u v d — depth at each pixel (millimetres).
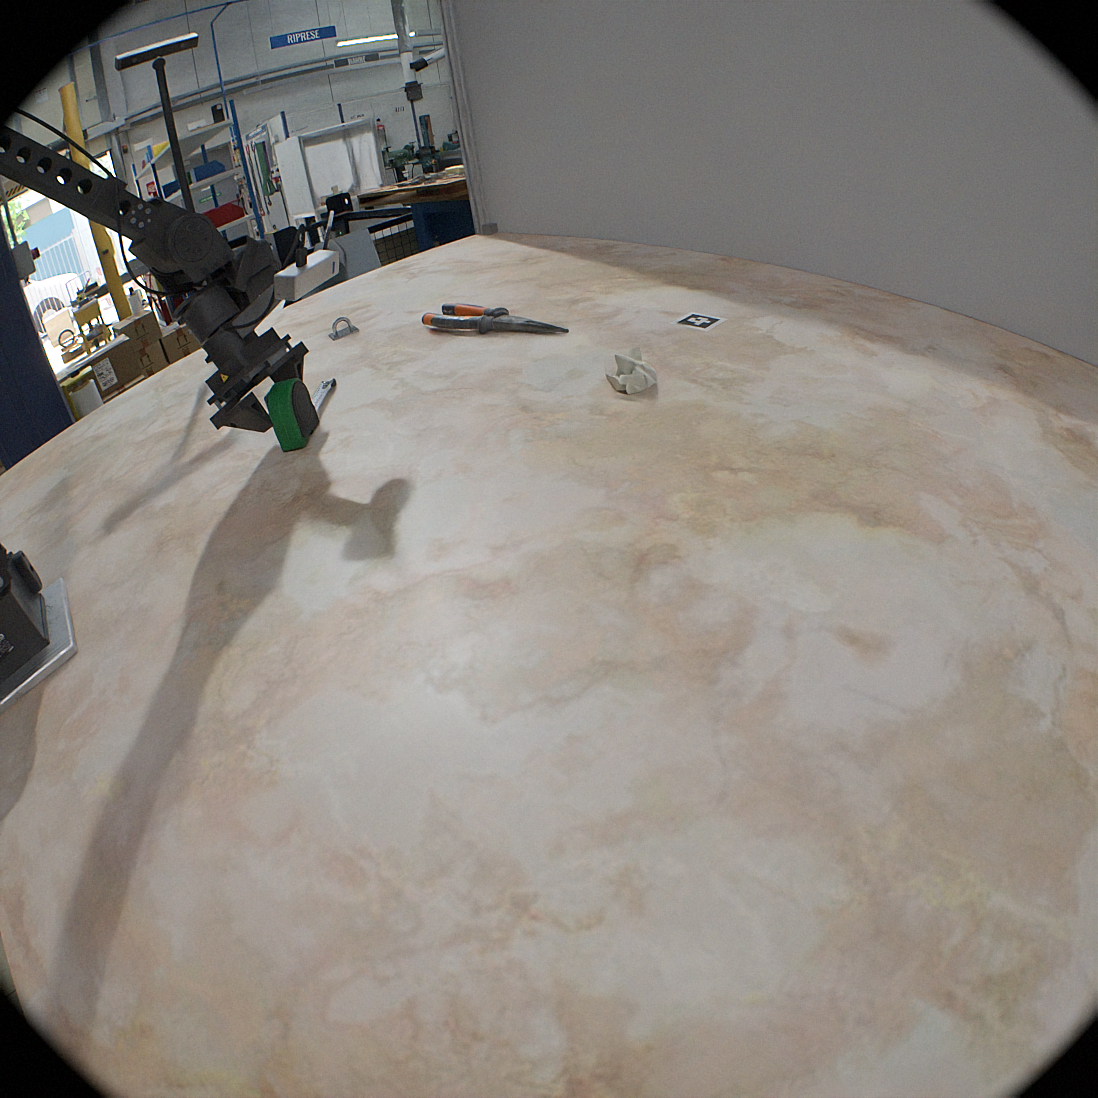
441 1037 213
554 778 317
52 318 7320
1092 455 472
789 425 554
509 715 351
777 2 638
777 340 710
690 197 1012
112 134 5795
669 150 974
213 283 543
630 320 800
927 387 595
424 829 300
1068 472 456
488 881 275
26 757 342
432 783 321
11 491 756
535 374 695
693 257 1043
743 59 754
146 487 642
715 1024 207
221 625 437
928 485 463
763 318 772
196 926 253
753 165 883
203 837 298
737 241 1003
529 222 1331
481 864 282
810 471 495
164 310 4989
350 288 1189
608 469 528
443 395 684
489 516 497
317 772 331
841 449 515
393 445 610
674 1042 203
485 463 559
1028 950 189
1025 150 536
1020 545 395
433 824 302
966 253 710
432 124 6701
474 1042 211
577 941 247
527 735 339
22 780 325
